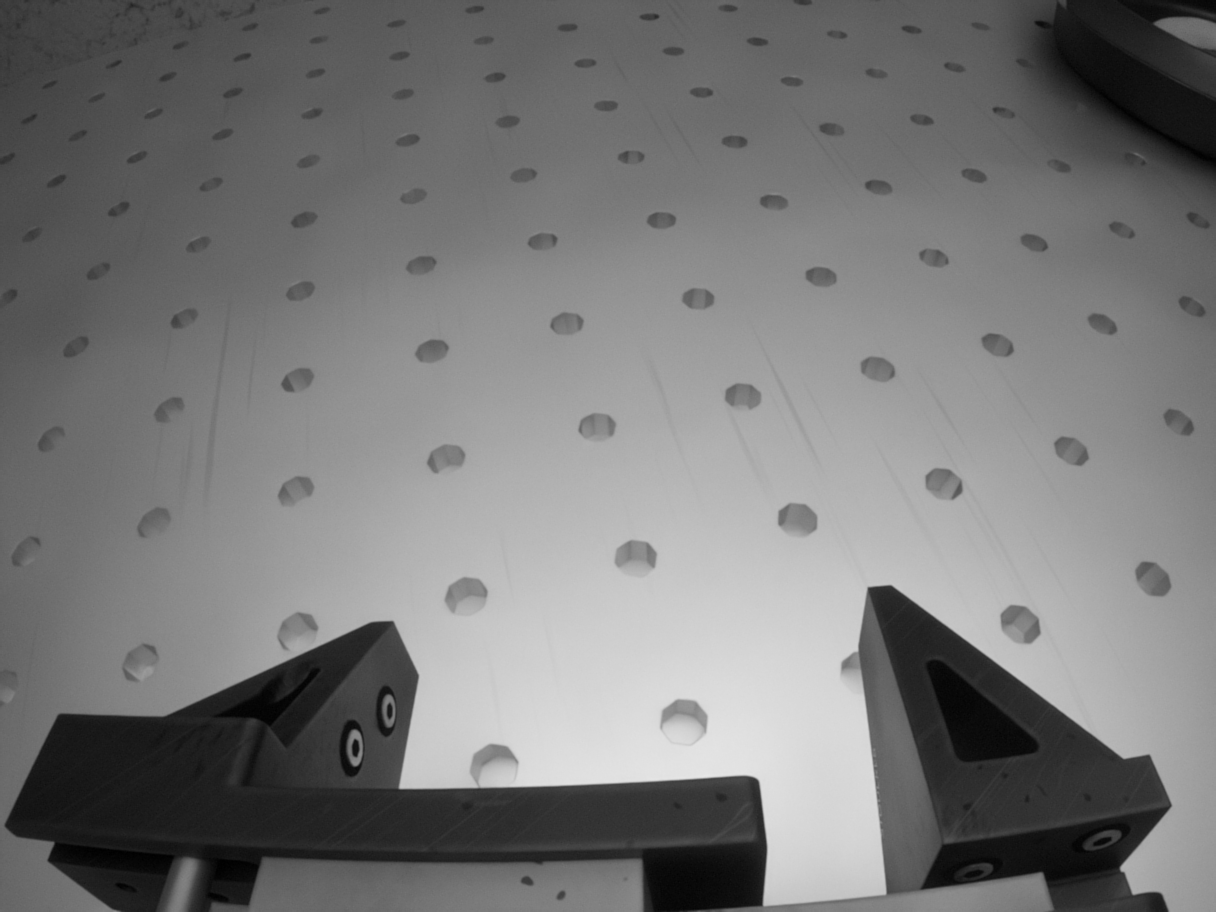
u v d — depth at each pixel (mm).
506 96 402
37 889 178
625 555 245
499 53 435
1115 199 338
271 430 271
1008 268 308
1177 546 228
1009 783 95
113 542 245
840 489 247
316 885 73
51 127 431
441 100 404
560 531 242
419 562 237
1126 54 365
